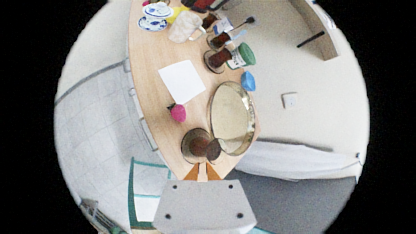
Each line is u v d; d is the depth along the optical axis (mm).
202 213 67
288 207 323
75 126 308
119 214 453
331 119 247
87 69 297
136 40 165
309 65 258
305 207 240
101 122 577
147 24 160
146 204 760
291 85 375
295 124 429
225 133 372
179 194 88
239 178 771
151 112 212
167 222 51
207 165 178
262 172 642
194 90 293
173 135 247
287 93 408
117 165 653
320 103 283
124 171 695
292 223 204
